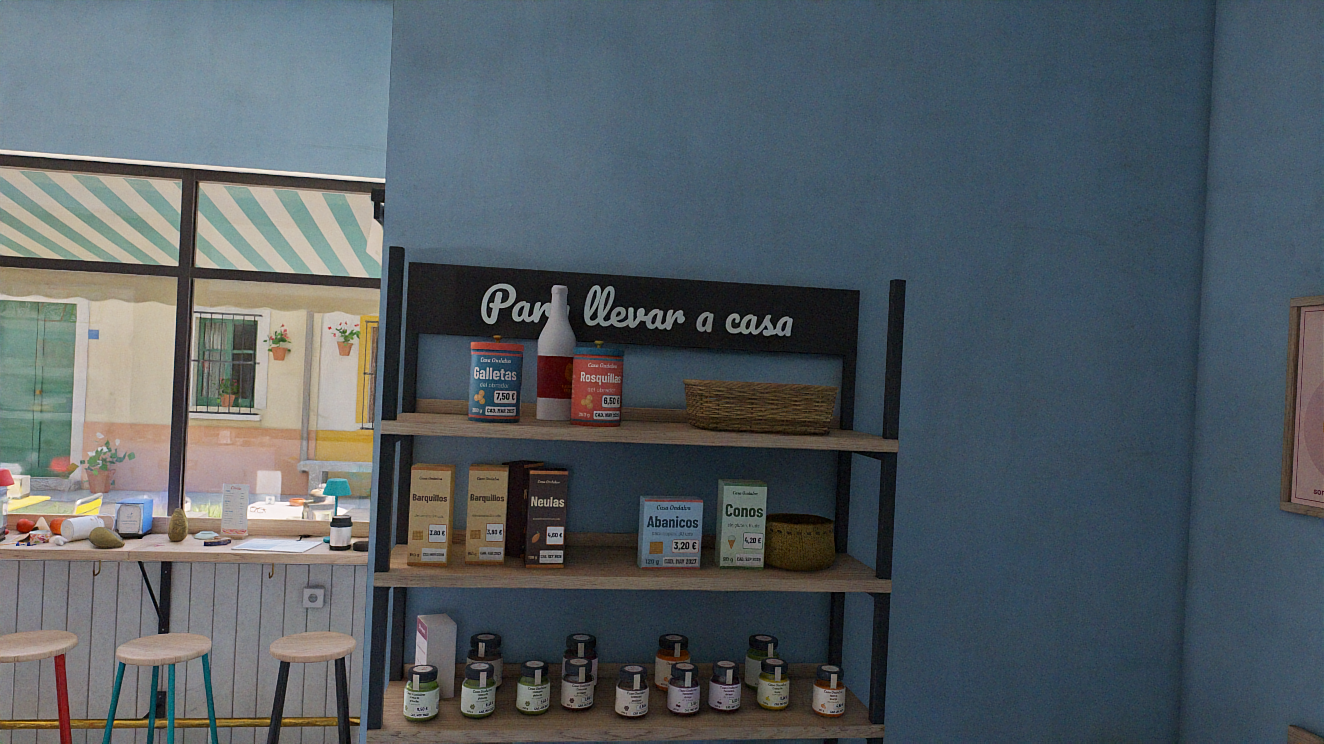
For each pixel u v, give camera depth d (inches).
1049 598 84.46
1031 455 84.03
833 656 80.02
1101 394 85.00
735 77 79.50
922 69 82.03
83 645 150.46
